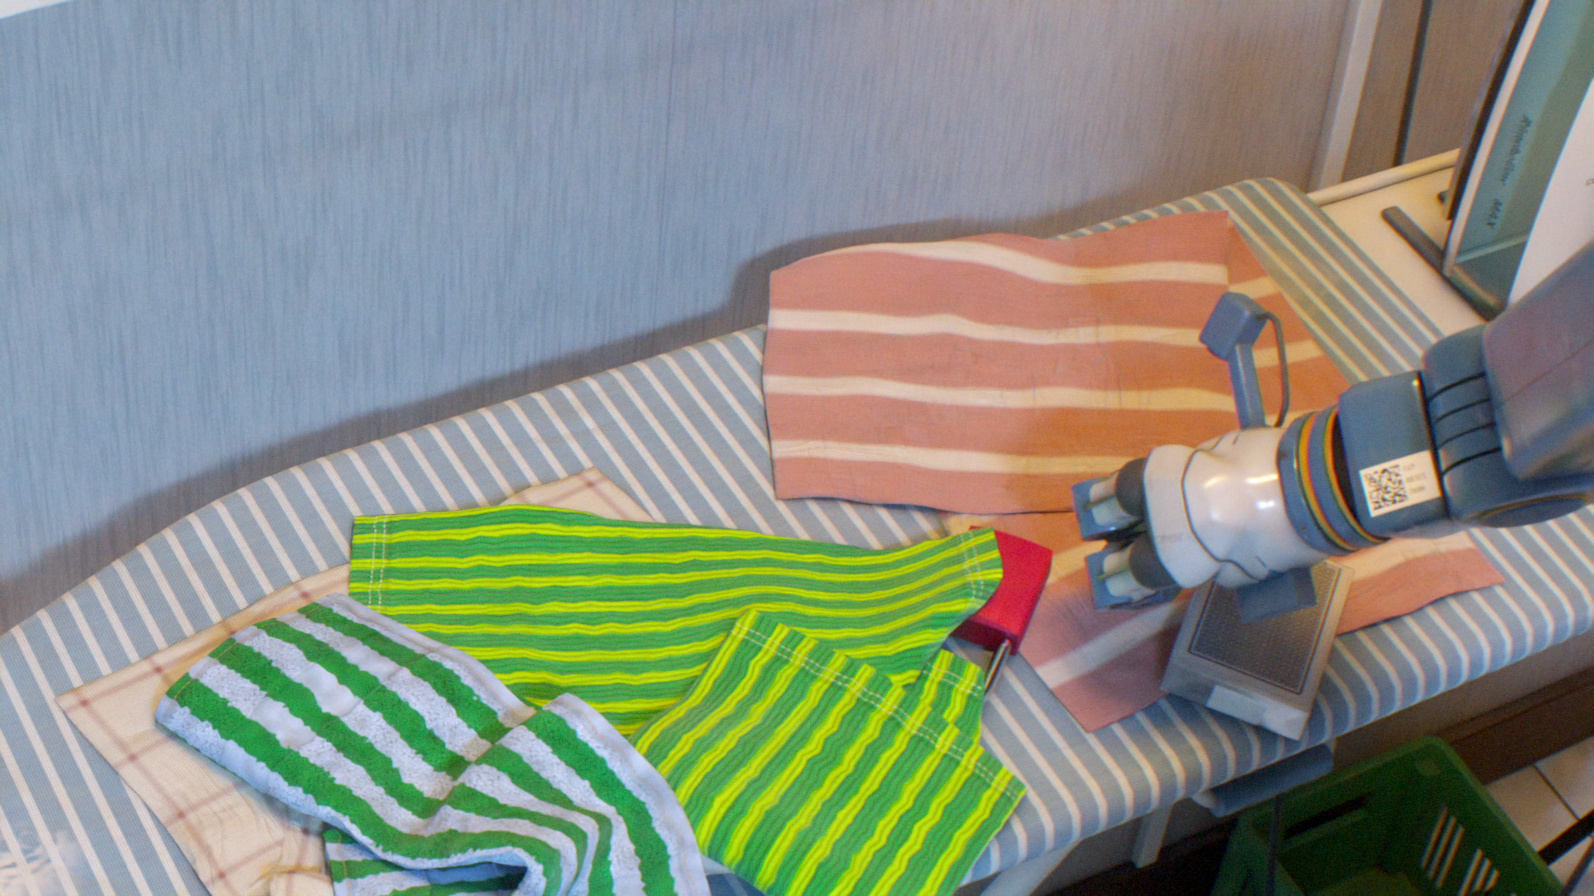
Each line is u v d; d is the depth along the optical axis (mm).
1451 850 2195
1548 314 948
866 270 1440
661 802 1190
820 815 1190
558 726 1211
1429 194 1501
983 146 1540
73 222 1364
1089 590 1295
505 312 1501
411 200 1427
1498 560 1289
